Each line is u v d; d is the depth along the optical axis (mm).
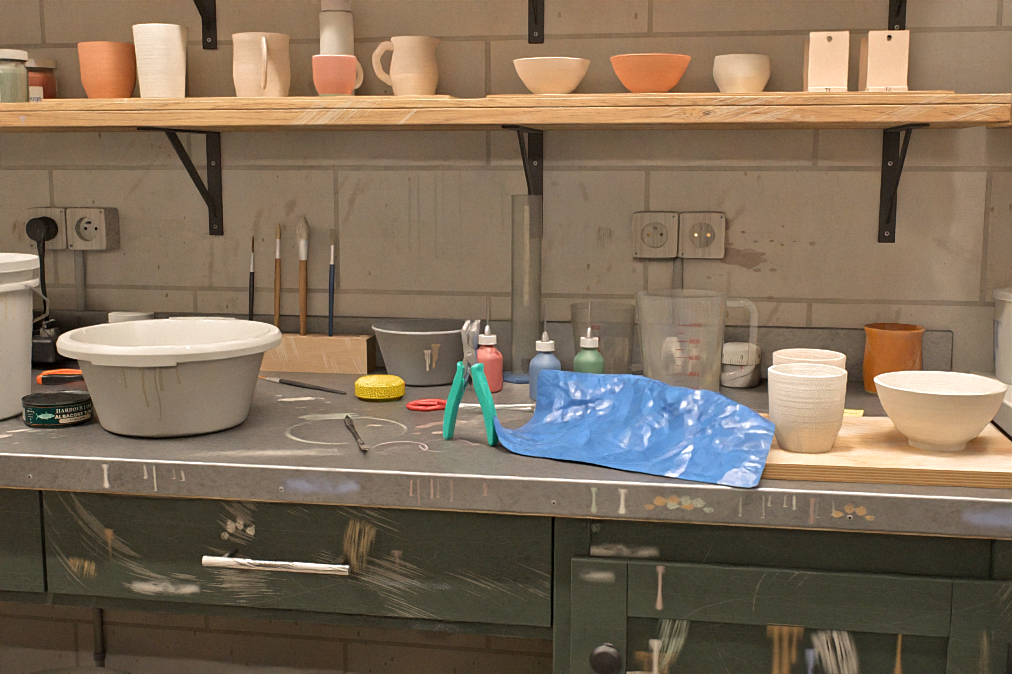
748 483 1190
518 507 1236
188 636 2053
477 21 1816
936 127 1662
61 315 1985
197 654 2055
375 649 1996
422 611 1304
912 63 1716
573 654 1260
